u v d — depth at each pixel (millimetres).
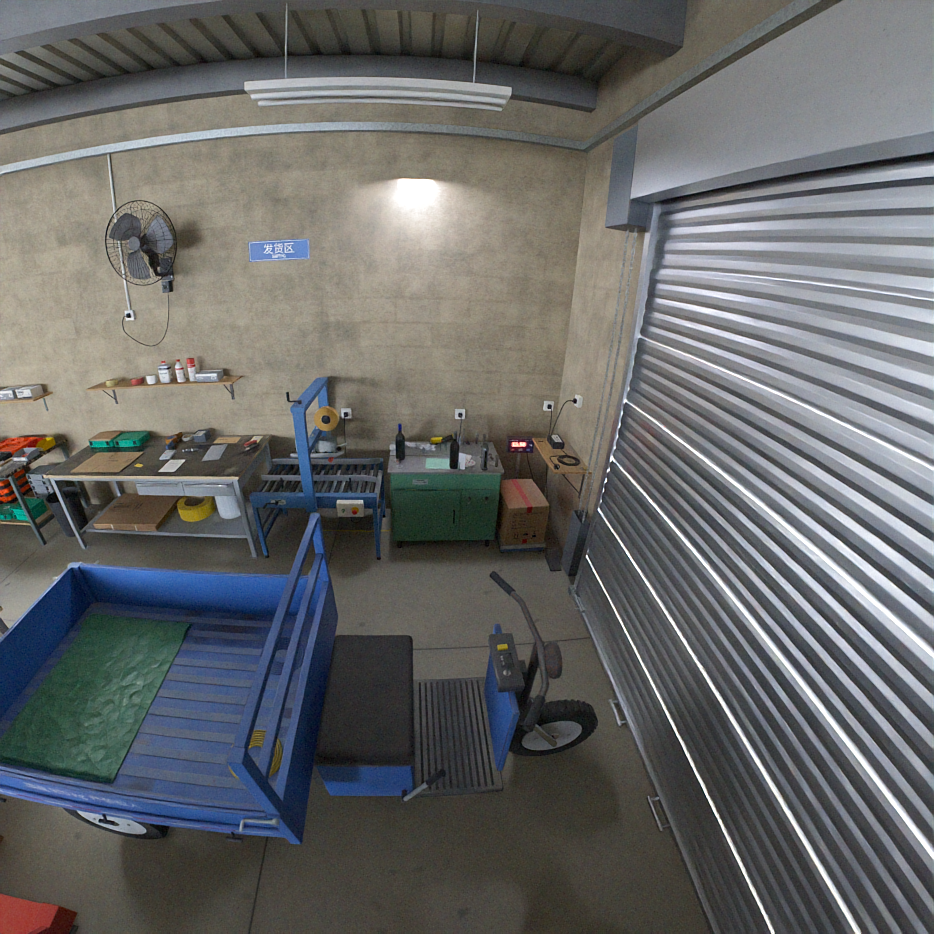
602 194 2494
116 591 1807
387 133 2484
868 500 872
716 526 1516
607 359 2412
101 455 2925
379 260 2925
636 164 1694
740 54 1090
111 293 2722
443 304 3138
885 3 500
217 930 1054
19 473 3166
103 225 2466
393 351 3276
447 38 1947
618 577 2336
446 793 1441
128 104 2039
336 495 2982
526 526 3333
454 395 3507
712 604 1498
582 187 2779
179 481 2773
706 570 1559
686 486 1737
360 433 3582
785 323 1148
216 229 2644
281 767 1059
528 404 3610
